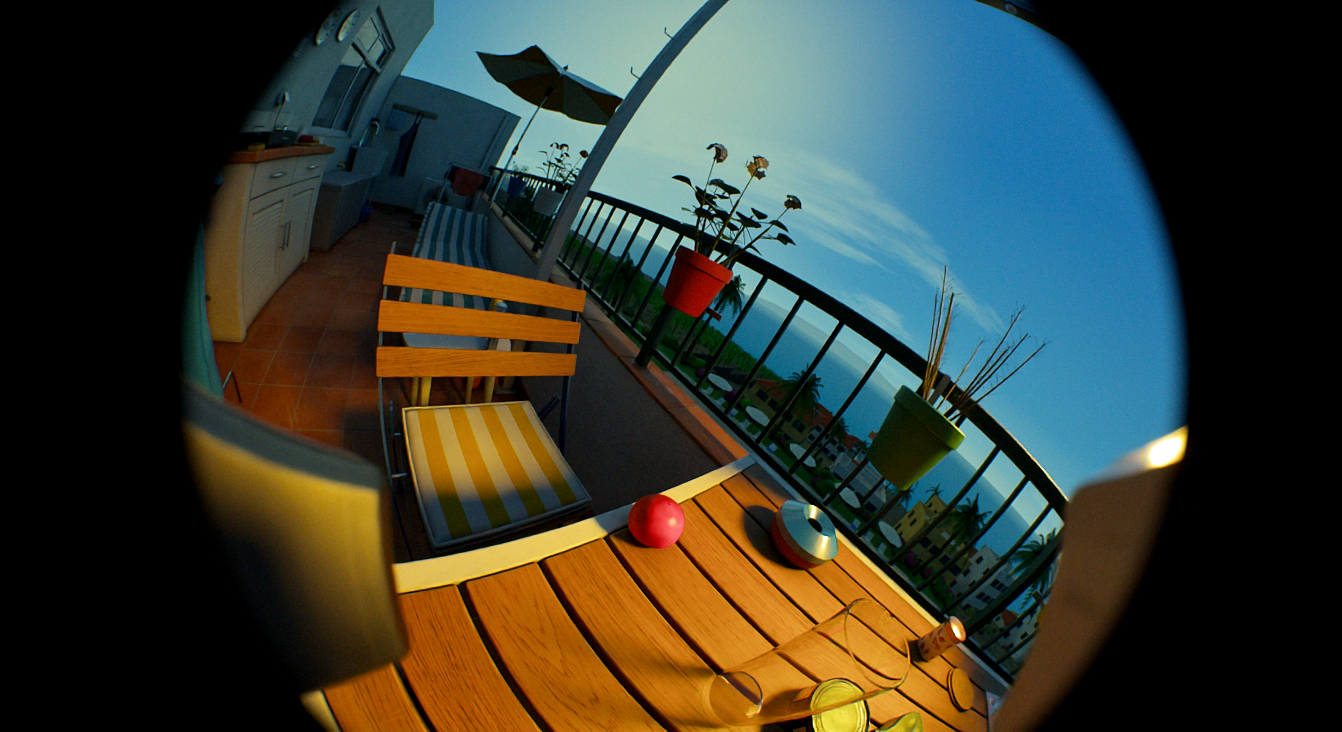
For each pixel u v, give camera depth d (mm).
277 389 400
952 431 315
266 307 450
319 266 958
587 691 117
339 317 895
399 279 327
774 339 675
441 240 1636
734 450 760
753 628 221
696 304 674
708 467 695
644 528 250
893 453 382
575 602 180
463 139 2736
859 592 319
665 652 171
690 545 294
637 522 254
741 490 435
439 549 313
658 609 215
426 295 1019
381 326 316
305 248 792
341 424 604
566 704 101
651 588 225
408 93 1620
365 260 1403
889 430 401
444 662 82
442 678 72
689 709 127
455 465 434
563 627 156
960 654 206
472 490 419
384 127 1706
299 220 594
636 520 256
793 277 633
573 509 547
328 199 881
